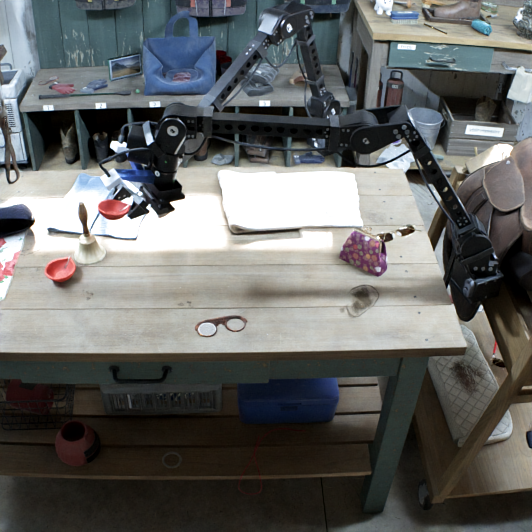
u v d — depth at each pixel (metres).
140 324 1.556
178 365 1.570
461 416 2.107
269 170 2.060
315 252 1.770
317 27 3.333
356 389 2.159
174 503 2.086
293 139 3.646
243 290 1.653
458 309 1.893
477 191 1.844
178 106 1.407
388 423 1.771
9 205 1.779
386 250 1.785
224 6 3.122
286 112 3.357
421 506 2.064
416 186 3.482
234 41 3.364
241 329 1.549
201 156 3.435
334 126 1.378
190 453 1.959
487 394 2.175
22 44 3.312
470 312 1.807
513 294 1.705
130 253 1.747
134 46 3.351
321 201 1.927
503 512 2.069
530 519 2.045
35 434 1.981
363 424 2.055
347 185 1.993
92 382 1.599
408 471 2.196
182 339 1.525
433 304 1.633
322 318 1.588
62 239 1.785
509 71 2.981
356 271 1.717
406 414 1.750
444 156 3.394
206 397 2.025
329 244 1.797
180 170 2.048
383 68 3.511
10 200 1.810
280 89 3.229
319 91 1.984
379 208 1.927
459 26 2.954
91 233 1.717
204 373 1.592
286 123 1.395
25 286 1.641
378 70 2.968
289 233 1.827
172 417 2.070
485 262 1.580
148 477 1.896
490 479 1.973
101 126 3.640
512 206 1.700
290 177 2.012
